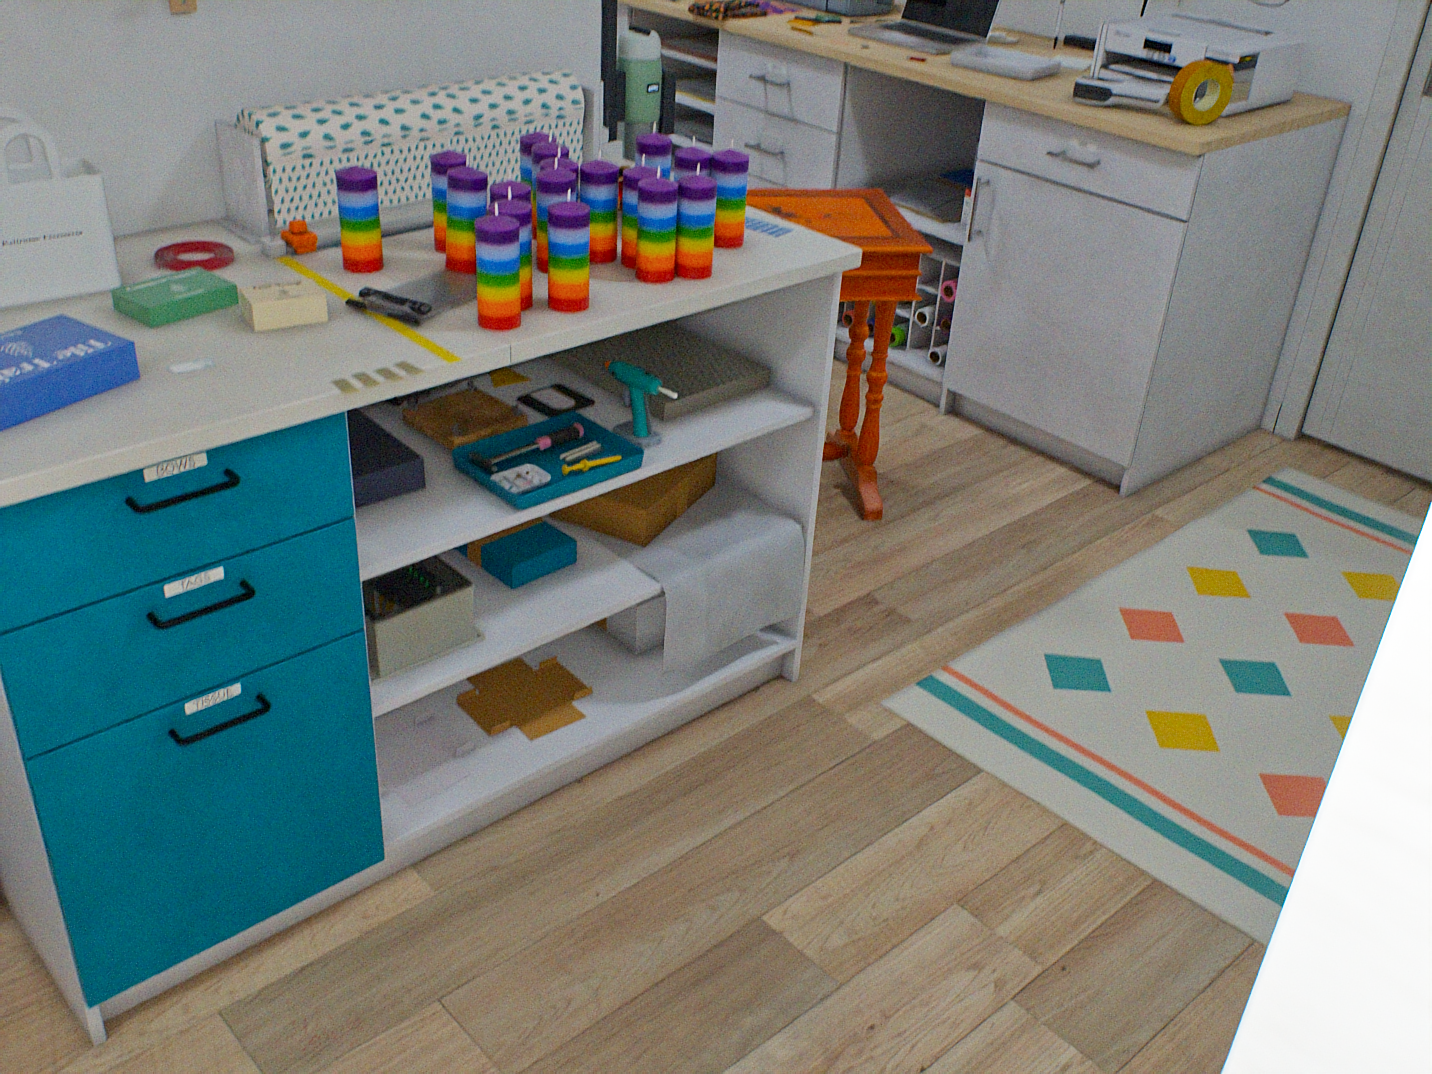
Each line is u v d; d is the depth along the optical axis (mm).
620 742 2508
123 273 2012
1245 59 3187
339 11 2240
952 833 2397
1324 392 3760
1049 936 2203
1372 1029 186
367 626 2061
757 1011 2043
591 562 2417
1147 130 3098
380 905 2184
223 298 1911
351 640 1910
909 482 3511
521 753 2361
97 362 1648
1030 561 3204
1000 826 2419
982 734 2626
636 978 2085
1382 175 3472
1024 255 3475
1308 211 3530
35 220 1851
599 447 2256
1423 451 3609
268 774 1910
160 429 1595
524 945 2129
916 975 2118
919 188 3980
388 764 2317
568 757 2370
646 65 2730
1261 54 3220
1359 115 3449
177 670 1739
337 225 2244
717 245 2244
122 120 2083
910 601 3030
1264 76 3271
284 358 1784
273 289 1881
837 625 2933
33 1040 1934
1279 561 3254
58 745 1669
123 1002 1975
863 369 4106
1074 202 3320
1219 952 2192
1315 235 3625
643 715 2469
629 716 2464
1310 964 190
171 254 2070
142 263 2051
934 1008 2065
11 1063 1900
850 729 2631
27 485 1493
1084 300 3384
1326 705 2770
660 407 2360
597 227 2123
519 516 2075
